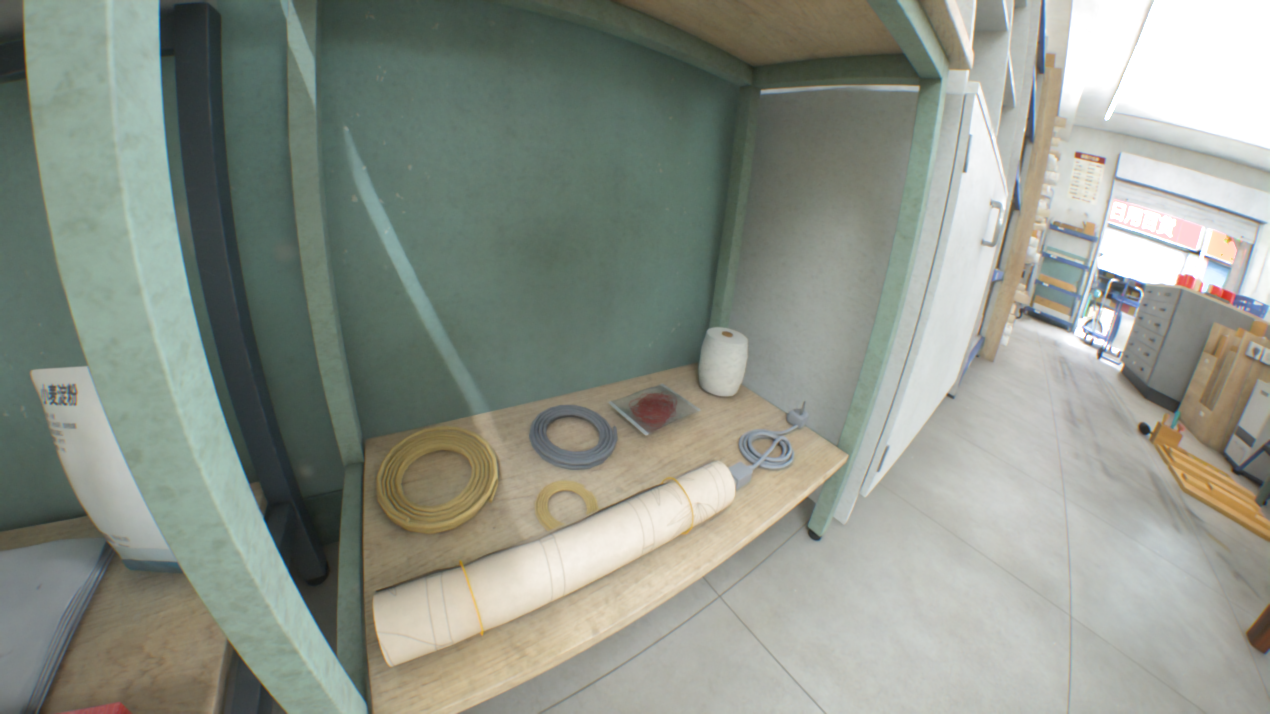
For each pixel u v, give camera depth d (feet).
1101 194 11.236
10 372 0.545
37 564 0.472
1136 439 3.650
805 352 2.562
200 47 0.709
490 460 1.629
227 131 0.996
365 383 1.686
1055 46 7.777
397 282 1.644
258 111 1.050
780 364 2.764
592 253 2.234
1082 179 11.920
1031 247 5.450
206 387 0.372
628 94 2.007
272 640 0.445
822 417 2.492
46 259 0.608
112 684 0.452
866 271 2.098
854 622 1.723
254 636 0.423
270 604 0.435
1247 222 5.415
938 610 1.725
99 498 0.574
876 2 0.952
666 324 2.785
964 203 1.719
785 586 1.954
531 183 1.879
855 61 1.630
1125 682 1.005
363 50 1.218
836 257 2.262
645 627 1.709
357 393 1.674
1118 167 9.991
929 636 1.589
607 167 2.097
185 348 0.328
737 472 1.705
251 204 1.144
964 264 2.207
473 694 0.823
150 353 0.267
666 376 2.670
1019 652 1.383
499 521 1.384
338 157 1.311
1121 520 2.151
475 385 2.065
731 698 1.407
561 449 1.767
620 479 1.692
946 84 1.343
